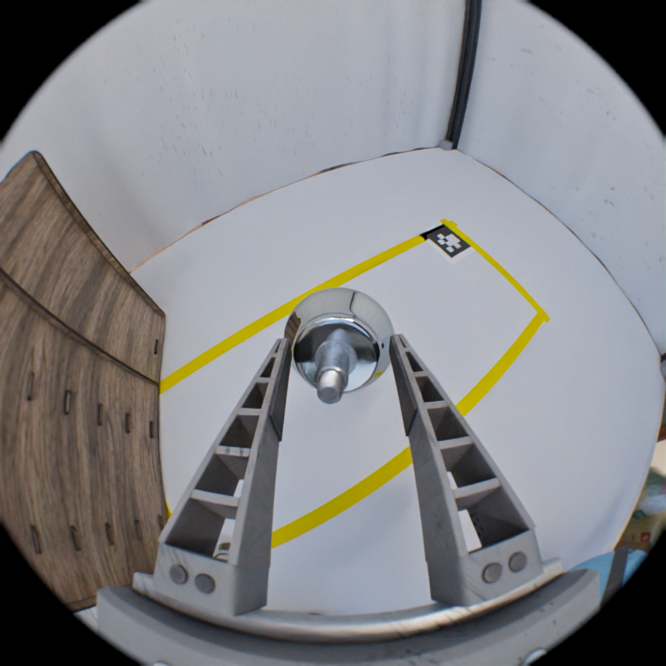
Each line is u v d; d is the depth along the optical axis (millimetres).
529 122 315
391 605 142
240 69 206
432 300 305
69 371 121
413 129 472
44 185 75
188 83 184
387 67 296
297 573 167
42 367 91
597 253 355
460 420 58
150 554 128
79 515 78
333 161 466
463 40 236
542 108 256
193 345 287
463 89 367
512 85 272
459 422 58
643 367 225
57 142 106
